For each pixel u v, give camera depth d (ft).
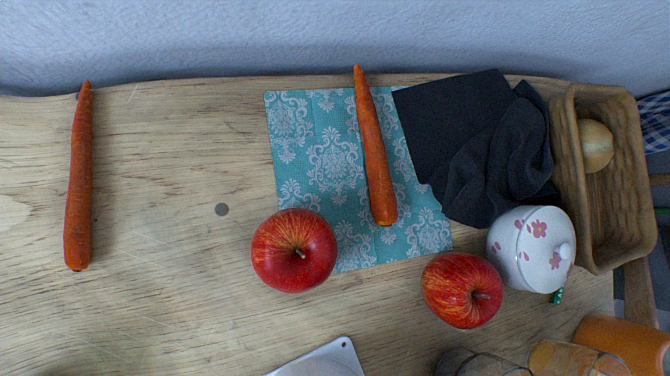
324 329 1.147
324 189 1.167
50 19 0.704
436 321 1.269
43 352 0.893
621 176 1.481
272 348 1.095
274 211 1.118
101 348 0.940
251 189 1.101
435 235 1.282
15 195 0.891
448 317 1.097
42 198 0.912
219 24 0.905
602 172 1.565
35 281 0.894
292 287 0.916
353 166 1.199
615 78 1.781
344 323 1.168
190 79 1.066
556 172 1.382
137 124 1.013
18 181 0.894
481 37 1.192
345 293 1.174
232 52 1.086
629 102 1.388
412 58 1.332
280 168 1.128
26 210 0.896
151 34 0.878
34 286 0.893
